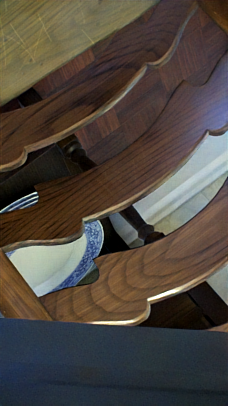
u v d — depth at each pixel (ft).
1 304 3.372
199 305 5.810
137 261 3.466
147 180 3.584
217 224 3.494
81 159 6.430
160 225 7.803
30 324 0.639
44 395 0.558
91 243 6.899
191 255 3.463
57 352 0.596
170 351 0.609
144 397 0.563
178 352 0.608
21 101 6.699
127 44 3.780
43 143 3.683
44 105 3.737
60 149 6.506
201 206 7.808
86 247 6.906
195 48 7.463
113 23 2.710
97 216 3.551
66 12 2.583
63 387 0.570
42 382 0.573
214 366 0.590
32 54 2.613
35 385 0.570
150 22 3.786
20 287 3.377
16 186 6.550
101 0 2.626
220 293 7.456
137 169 3.604
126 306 3.396
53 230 3.520
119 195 3.572
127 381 0.574
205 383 0.575
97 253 7.005
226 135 7.986
